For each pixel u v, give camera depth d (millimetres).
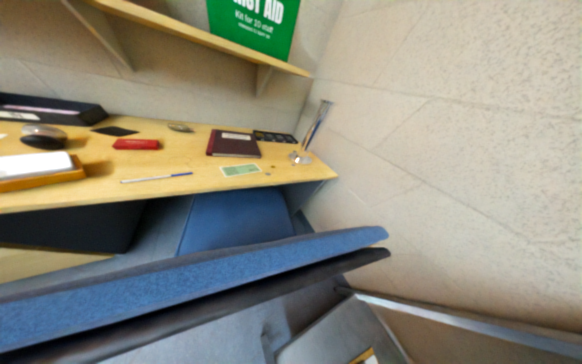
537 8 217
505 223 274
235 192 660
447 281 368
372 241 170
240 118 751
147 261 673
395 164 432
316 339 471
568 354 215
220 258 116
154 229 798
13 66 391
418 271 425
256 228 534
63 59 408
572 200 217
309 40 558
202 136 584
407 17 351
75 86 461
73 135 393
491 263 298
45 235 405
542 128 228
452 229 343
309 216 976
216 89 599
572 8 197
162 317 93
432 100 336
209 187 358
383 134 449
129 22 391
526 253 260
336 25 535
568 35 201
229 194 640
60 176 259
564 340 217
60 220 447
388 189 464
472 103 285
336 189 687
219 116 705
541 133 230
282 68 455
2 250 335
